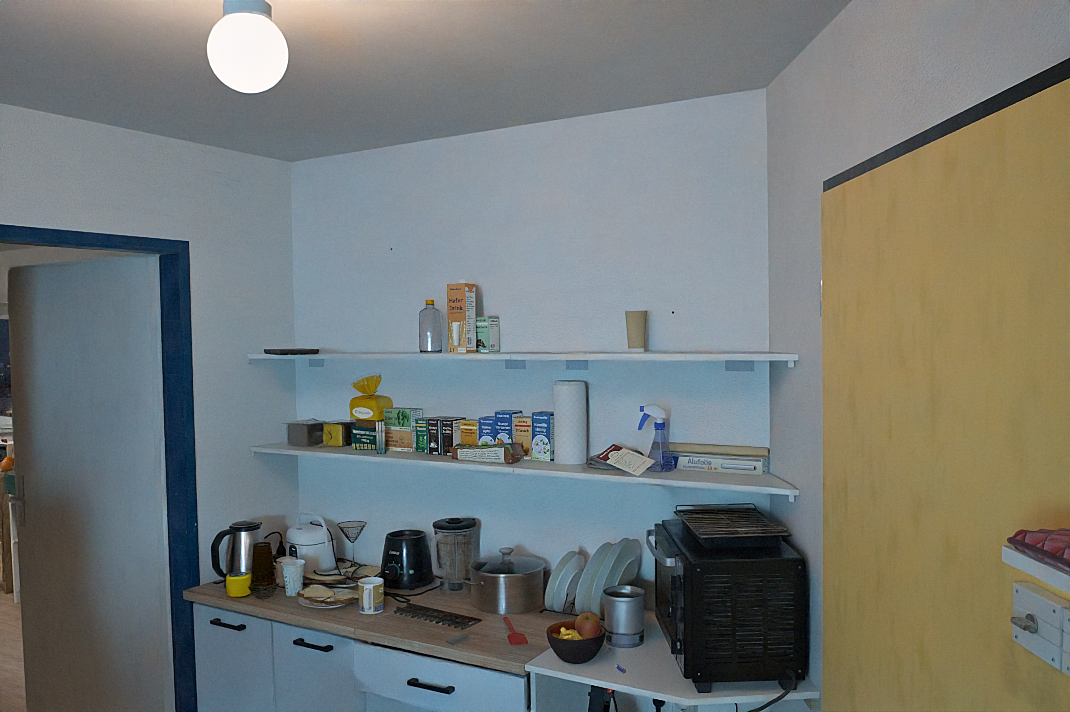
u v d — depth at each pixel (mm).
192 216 3075
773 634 2103
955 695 1376
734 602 2099
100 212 2770
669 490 2704
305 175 3438
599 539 2834
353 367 3346
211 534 3149
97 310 3249
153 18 1861
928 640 1472
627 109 2728
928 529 1469
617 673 2243
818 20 1949
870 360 1713
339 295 3369
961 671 1356
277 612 2789
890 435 1622
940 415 1421
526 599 2736
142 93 2438
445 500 3145
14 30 1905
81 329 3307
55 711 3509
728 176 2572
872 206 1688
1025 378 1171
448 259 3099
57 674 3489
